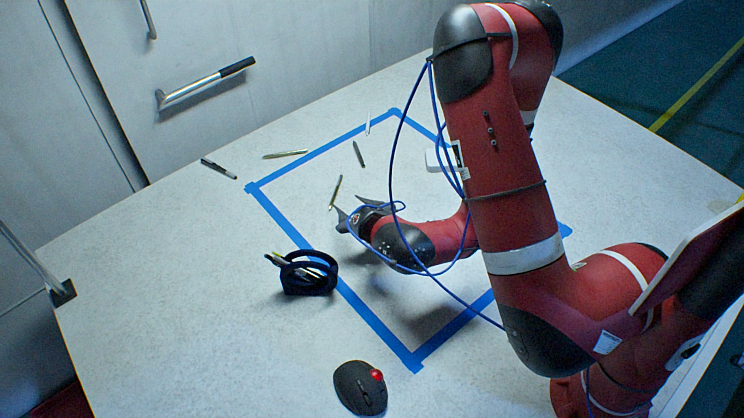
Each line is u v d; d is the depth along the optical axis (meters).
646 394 0.694
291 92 1.620
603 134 1.388
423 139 1.369
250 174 1.280
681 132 2.751
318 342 0.951
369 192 1.229
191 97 1.359
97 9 1.016
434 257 0.833
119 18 1.069
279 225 1.157
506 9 0.562
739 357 1.754
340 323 0.979
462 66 0.532
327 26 1.548
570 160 1.308
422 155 1.322
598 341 0.565
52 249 1.112
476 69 0.525
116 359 0.918
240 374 0.904
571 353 0.560
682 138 2.711
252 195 1.227
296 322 0.981
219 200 1.217
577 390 0.815
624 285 0.585
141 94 1.239
